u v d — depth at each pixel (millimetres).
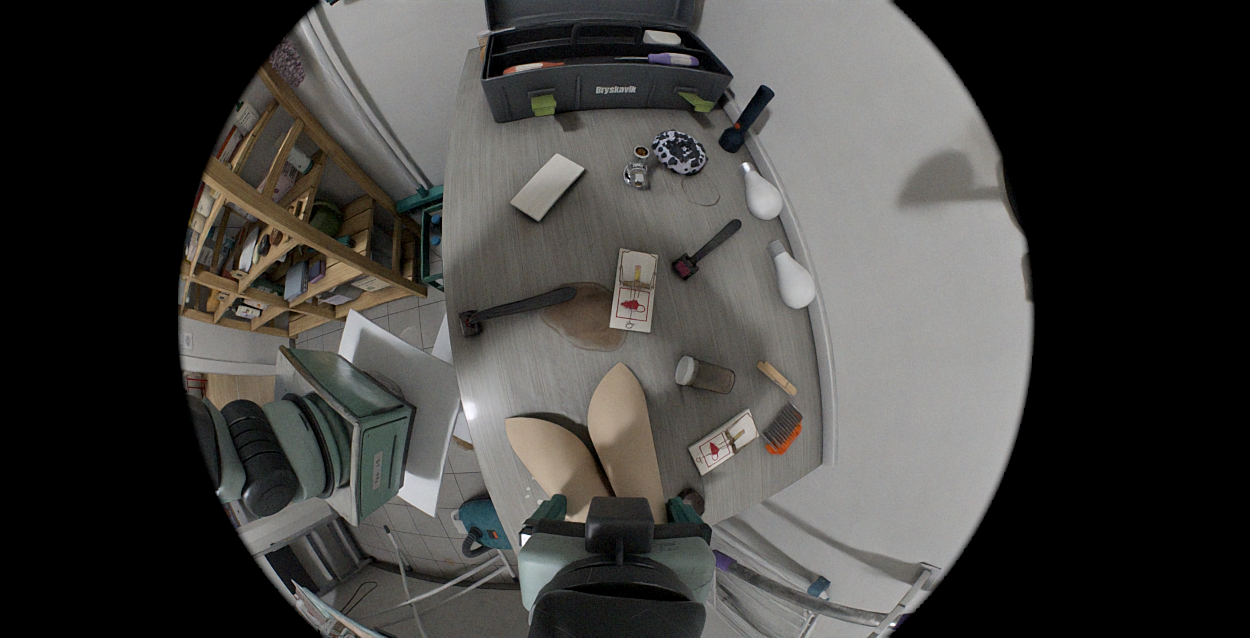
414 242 1116
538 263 339
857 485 257
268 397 868
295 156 298
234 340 407
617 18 307
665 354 340
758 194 338
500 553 988
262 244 314
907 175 141
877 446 233
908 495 143
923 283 161
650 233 359
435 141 688
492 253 335
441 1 207
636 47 317
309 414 196
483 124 361
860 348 281
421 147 684
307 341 1017
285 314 923
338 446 224
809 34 150
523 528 136
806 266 357
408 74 382
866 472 245
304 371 235
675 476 320
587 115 380
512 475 300
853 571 181
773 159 370
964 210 72
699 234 367
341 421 231
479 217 339
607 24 260
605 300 340
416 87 441
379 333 473
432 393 473
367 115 408
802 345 364
